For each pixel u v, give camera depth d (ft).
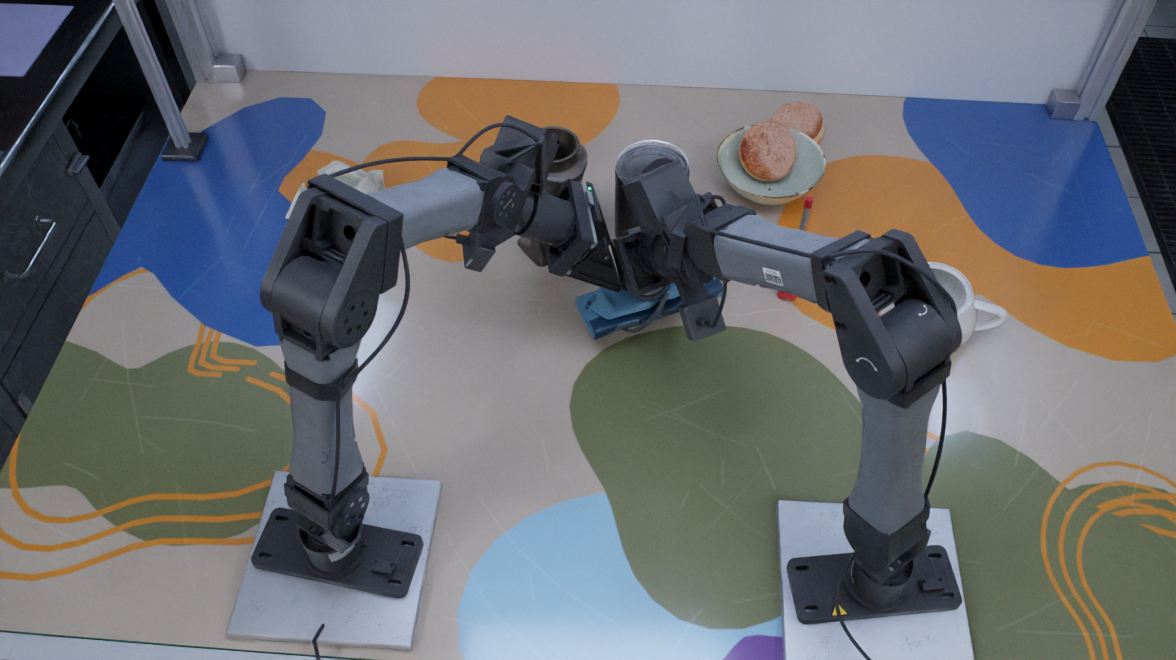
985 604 3.623
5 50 5.753
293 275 2.845
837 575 3.619
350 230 2.957
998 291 4.580
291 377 3.031
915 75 5.349
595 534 3.800
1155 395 4.213
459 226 3.315
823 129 5.104
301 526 3.498
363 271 2.812
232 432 4.082
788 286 2.989
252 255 4.705
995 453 4.031
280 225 4.831
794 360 4.326
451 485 3.932
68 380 4.242
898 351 2.678
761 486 3.934
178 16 5.184
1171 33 10.874
